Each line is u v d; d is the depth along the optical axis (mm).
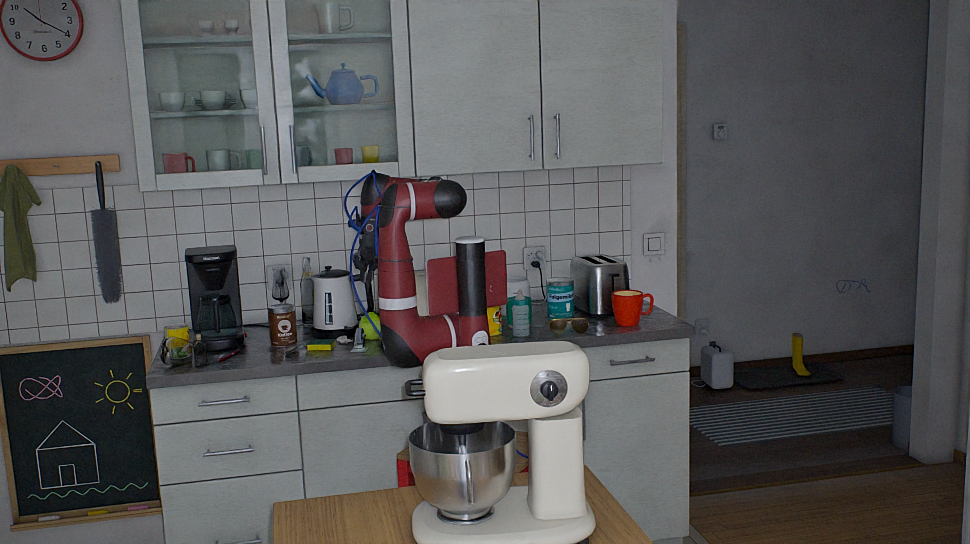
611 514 1875
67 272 3420
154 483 3612
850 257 5876
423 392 1734
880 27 5657
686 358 3355
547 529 1742
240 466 3088
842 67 5649
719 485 4204
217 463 3071
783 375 5722
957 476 4203
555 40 3298
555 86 3326
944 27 4009
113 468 3570
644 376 3335
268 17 3414
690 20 5406
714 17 5432
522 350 1770
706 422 4974
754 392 5442
